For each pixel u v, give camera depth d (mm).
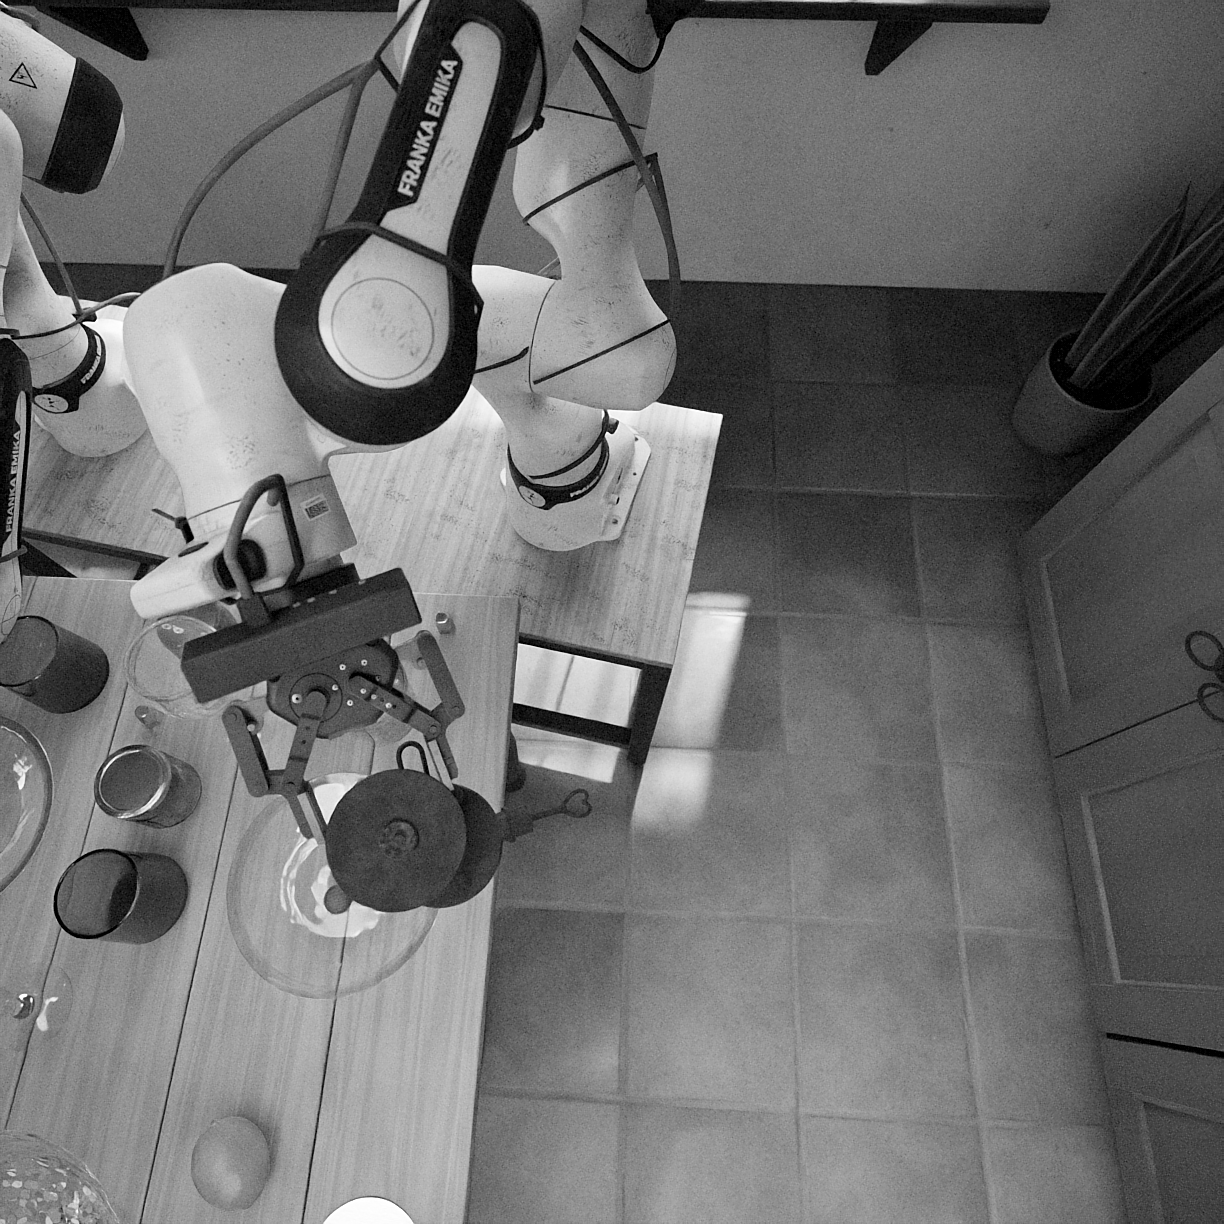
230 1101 748
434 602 934
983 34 1500
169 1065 760
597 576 1087
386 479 1149
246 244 2059
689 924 1506
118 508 1139
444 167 420
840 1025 1439
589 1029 1443
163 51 1614
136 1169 729
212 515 469
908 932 1495
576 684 1685
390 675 529
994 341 2001
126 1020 775
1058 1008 1444
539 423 889
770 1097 1399
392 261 403
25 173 677
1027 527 1805
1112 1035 1345
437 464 1157
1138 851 1272
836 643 1710
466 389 435
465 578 1089
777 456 1886
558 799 1597
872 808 1580
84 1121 744
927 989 1459
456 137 423
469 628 921
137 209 1976
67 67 648
